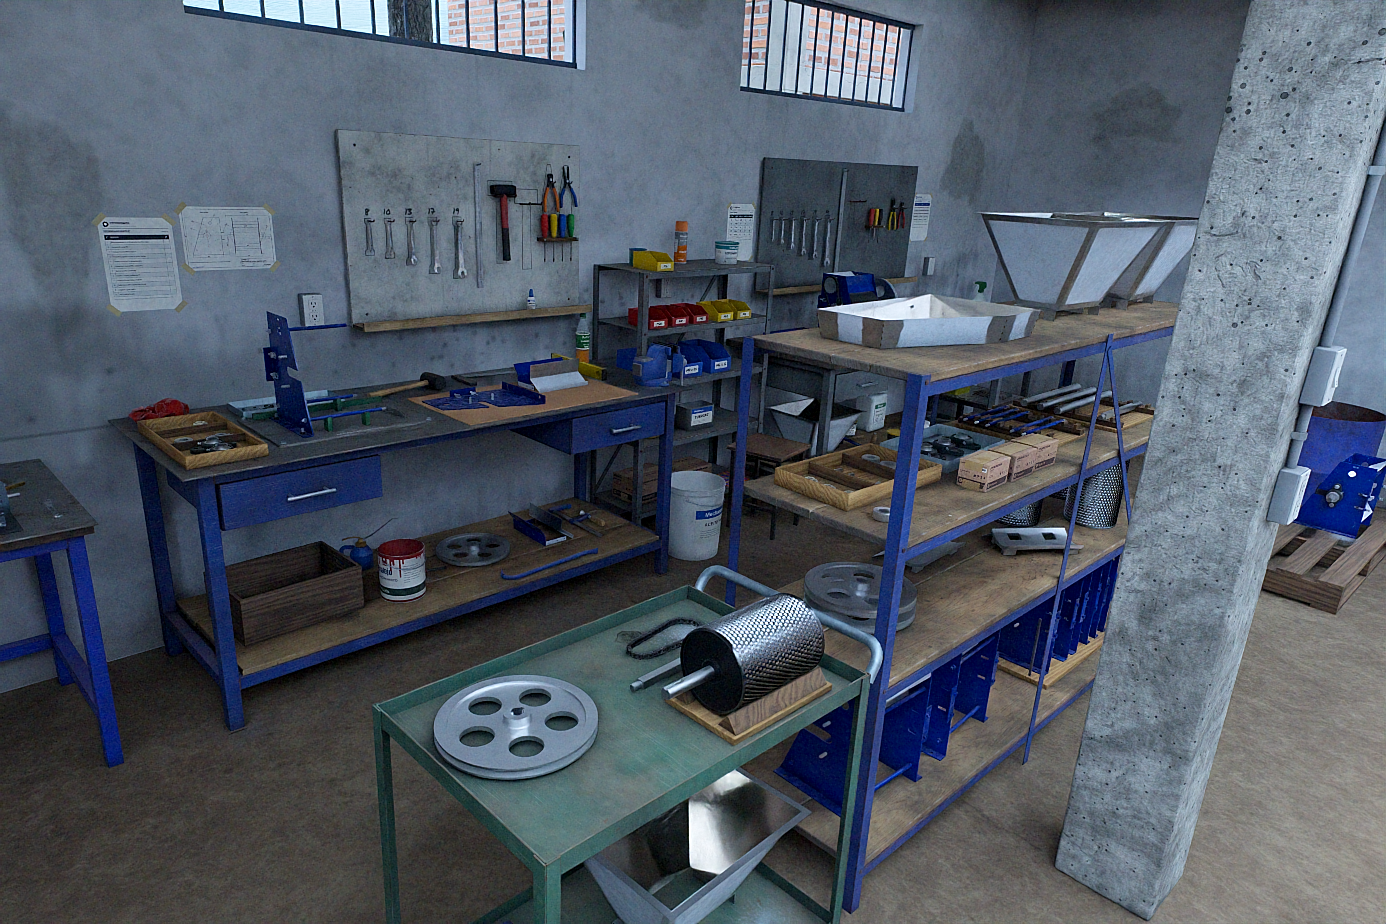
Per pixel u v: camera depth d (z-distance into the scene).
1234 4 5.598
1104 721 2.320
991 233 2.708
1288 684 3.518
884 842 2.371
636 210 4.388
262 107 3.135
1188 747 2.183
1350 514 4.672
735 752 1.621
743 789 2.161
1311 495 4.778
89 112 2.810
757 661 1.712
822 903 2.349
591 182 4.162
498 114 3.751
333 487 2.921
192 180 3.047
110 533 3.159
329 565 3.416
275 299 3.330
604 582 4.059
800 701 1.821
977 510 2.226
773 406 5.238
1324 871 2.565
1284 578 4.234
